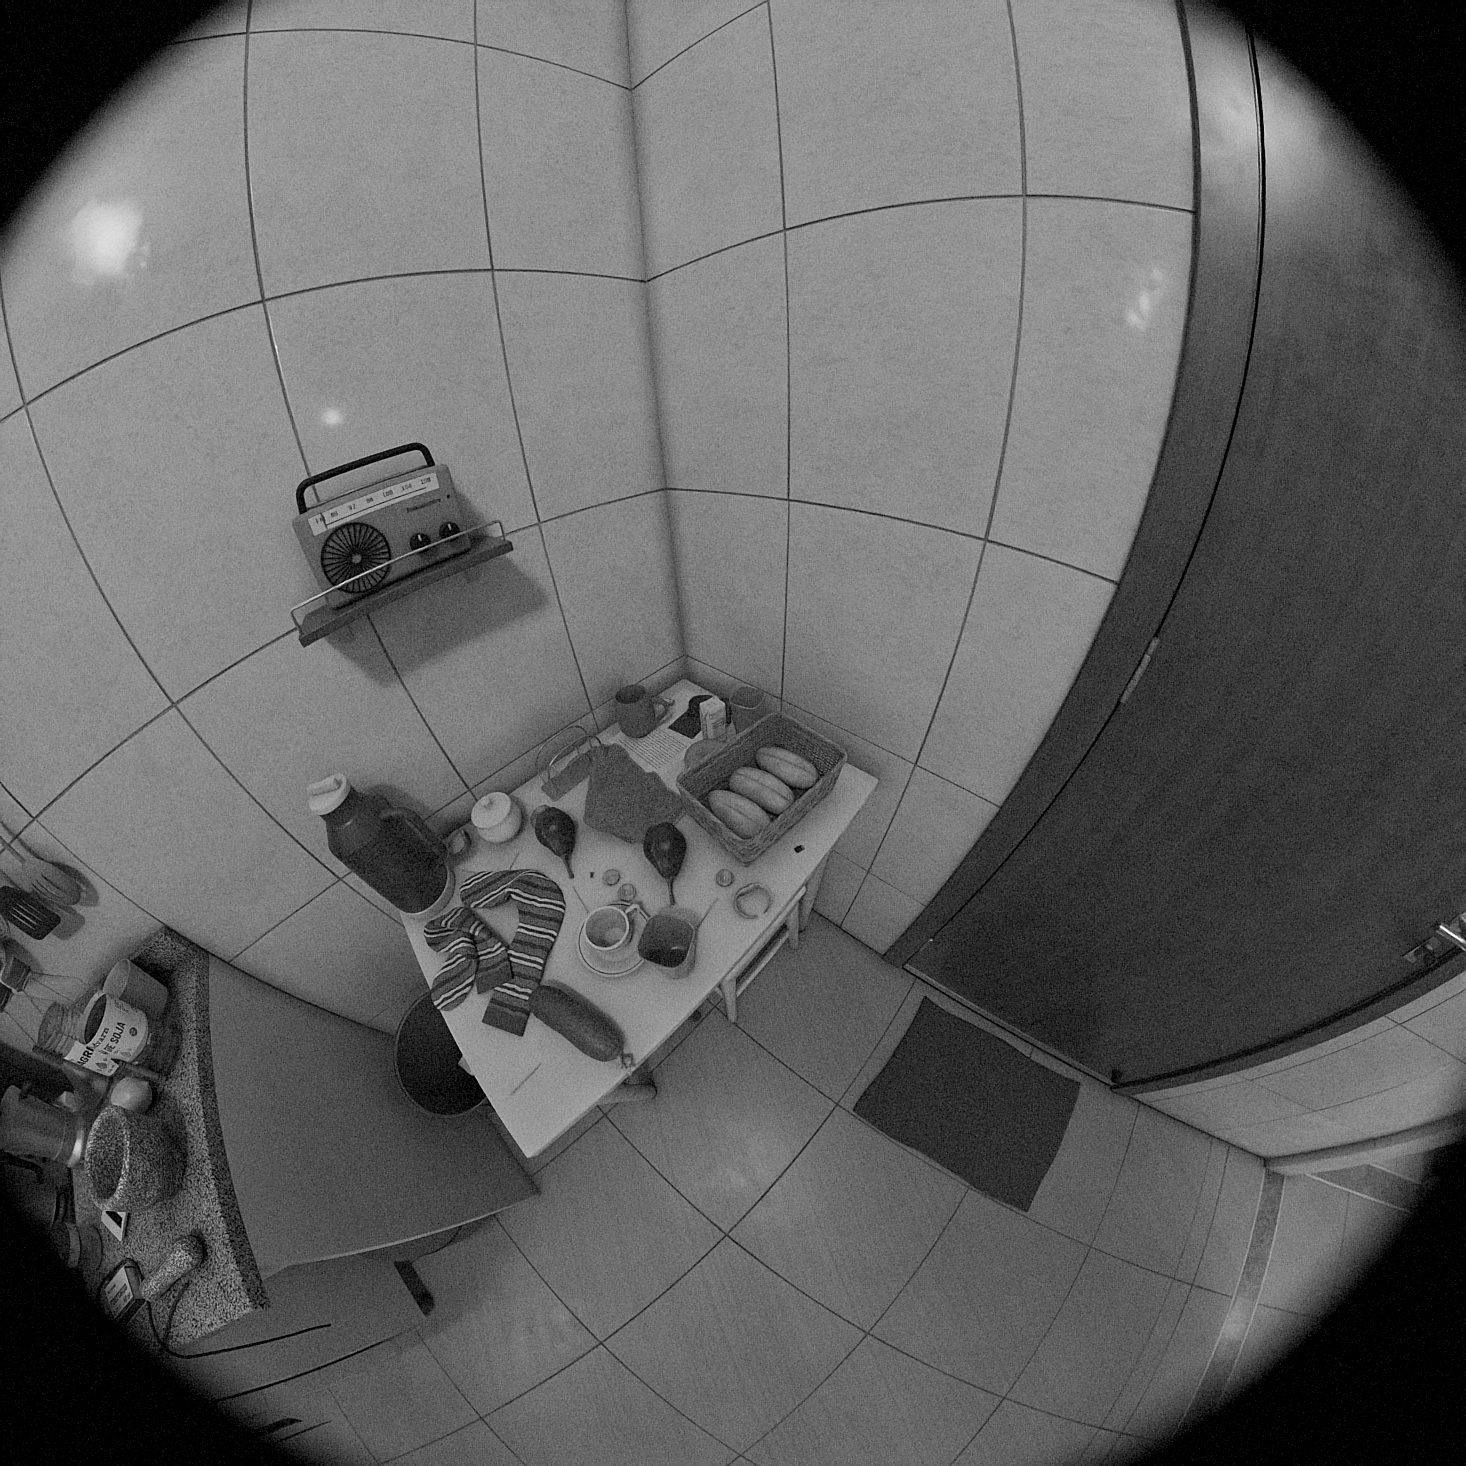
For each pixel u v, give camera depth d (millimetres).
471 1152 535
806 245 327
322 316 225
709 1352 266
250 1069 247
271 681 357
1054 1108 609
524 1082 354
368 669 465
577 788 745
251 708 342
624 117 267
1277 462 139
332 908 501
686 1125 748
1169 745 338
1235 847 290
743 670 871
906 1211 511
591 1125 737
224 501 240
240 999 319
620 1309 350
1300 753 200
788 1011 986
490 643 608
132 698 203
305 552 300
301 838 438
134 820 216
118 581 161
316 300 209
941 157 174
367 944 573
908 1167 601
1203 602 255
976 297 263
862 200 253
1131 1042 511
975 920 735
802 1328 306
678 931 472
